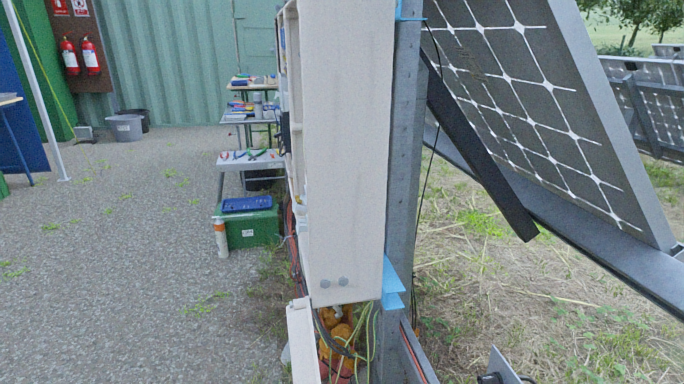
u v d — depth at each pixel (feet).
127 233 8.796
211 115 18.651
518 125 3.857
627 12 159.507
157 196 10.758
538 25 2.449
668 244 2.936
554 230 3.948
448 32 3.686
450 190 11.205
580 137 3.002
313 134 1.895
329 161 1.967
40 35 14.765
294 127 2.969
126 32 16.734
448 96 3.435
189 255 7.930
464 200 10.318
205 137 16.749
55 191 11.085
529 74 2.968
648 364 5.405
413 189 3.693
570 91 2.670
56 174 12.375
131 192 11.022
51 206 10.147
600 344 5.642
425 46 4.524
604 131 2.431
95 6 16.167
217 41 17.477
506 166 5.212
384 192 2.105
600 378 4.962
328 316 4.787
